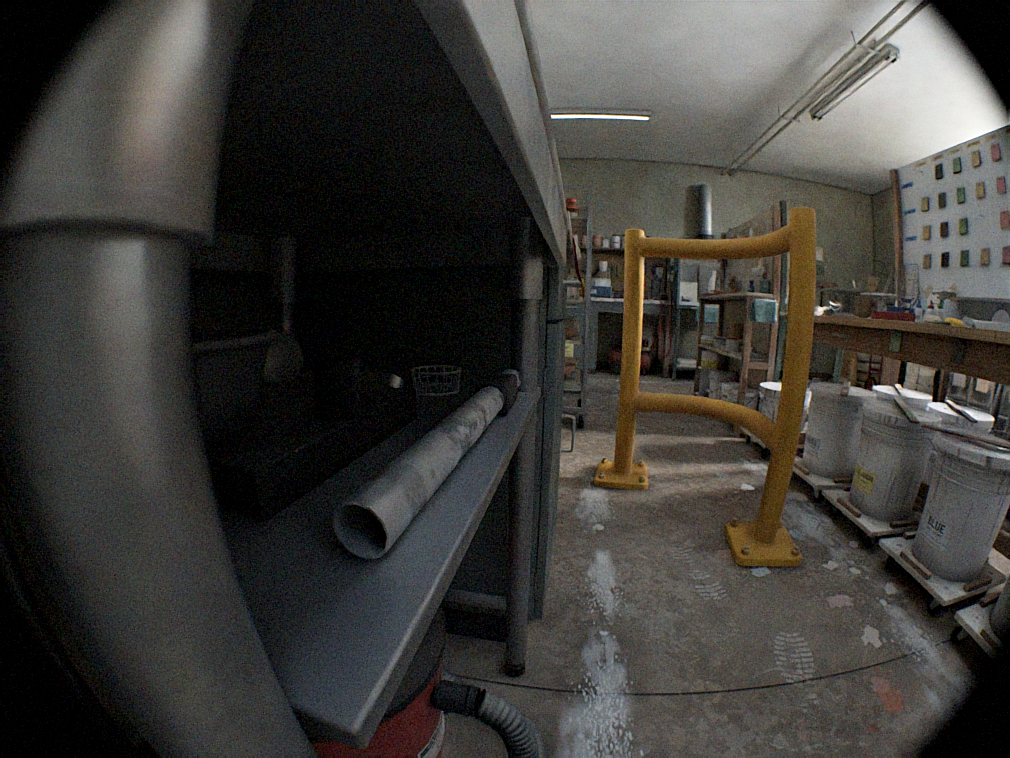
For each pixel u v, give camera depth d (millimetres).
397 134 245
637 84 2698
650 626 820
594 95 2965
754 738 466
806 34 1569
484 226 609
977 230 897
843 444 1314
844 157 3132
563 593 964
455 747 509
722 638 747
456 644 772
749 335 2136
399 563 176
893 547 822
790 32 1609
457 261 632
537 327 577
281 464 212
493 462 313
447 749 504
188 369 56
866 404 1125
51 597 228
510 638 665
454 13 66
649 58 2298
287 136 224
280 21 107
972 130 1589
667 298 4561
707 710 557
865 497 1041
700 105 2875
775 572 962
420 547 192
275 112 186
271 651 109
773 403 1878
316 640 120
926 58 1202
